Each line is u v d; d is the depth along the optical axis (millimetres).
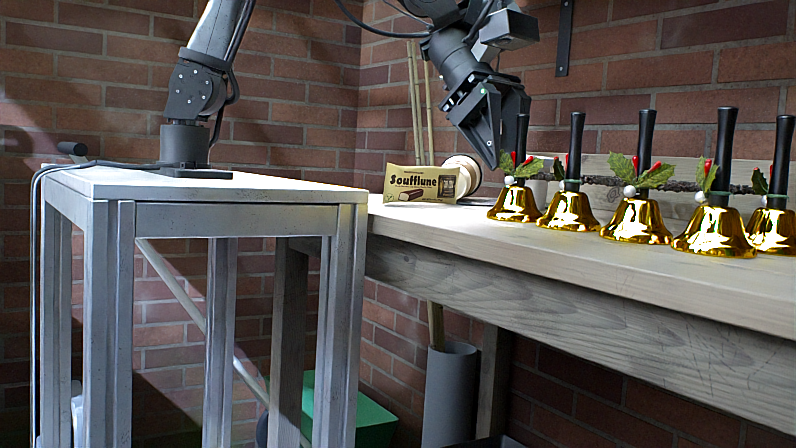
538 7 1346
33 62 1535
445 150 1620
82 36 1583
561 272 541
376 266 847
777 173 634
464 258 692
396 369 1812
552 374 1313
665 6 1092
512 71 1413
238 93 870
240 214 693
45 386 996
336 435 790
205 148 872
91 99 1610
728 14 998
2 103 1511
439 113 1641
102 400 635
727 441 999
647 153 665
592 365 1226
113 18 1615
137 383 1748
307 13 1881
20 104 1531
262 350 1928
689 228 605
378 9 1896
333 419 785
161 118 1703
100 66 1612
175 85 836
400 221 752
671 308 454
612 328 528
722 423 1006
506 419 1429
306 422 1611
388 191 976
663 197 1069
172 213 654
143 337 1743
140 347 1742
